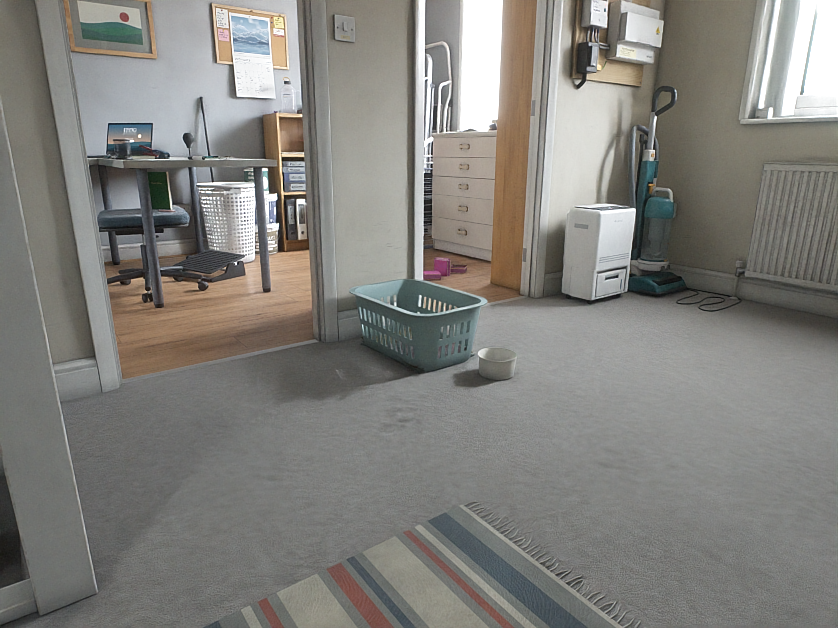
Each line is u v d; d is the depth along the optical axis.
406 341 1.993
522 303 2.924
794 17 2.693
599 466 1.403
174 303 2.891
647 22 2.884
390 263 2.409
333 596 0.981
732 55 2.891
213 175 4.219
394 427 1.598
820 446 1.502
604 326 2.541
